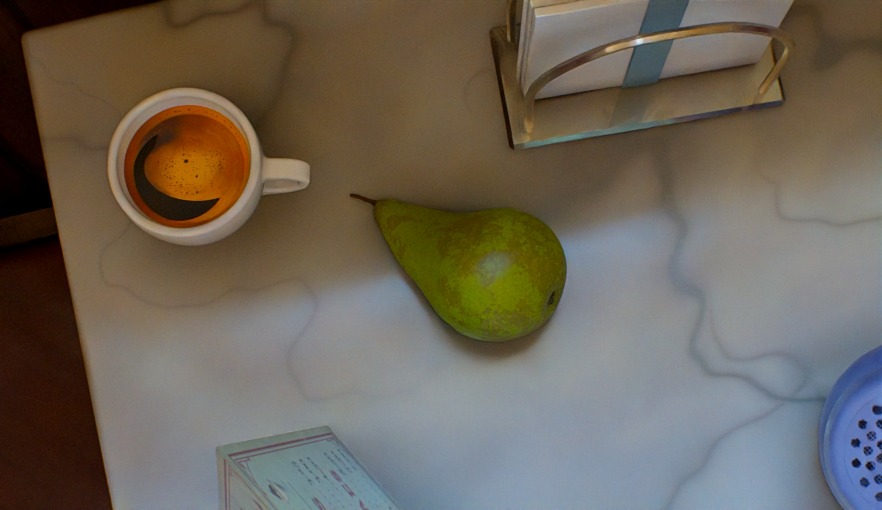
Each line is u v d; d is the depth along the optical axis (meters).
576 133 0.732
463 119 0.740
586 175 0.733
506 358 0.718
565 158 0.735
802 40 0.744
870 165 0.732
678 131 0.737
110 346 0.722
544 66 0.685
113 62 0.748
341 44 0.748
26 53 0.750
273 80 0.745
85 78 0.747
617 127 0.733
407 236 0.700
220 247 0.730
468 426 0.712
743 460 0.707
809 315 0.719
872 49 0.743
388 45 0.747
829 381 0.713
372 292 0.725
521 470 0.708
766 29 0.641
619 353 0.717
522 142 0.732
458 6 0.750
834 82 0.740
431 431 0.712
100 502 0.981
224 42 0.749
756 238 0.726
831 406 0.673
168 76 0.746
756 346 0.717
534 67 0.684
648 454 0.708
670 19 0.647
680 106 0.734
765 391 0.713
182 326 0.723
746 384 0.714
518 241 0.672
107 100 0.744
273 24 0.750
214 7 0.752
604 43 0.667
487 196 0.732
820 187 0.730
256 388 0.717
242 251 0.729
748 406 0.712
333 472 0.654
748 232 0.727
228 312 0.724
